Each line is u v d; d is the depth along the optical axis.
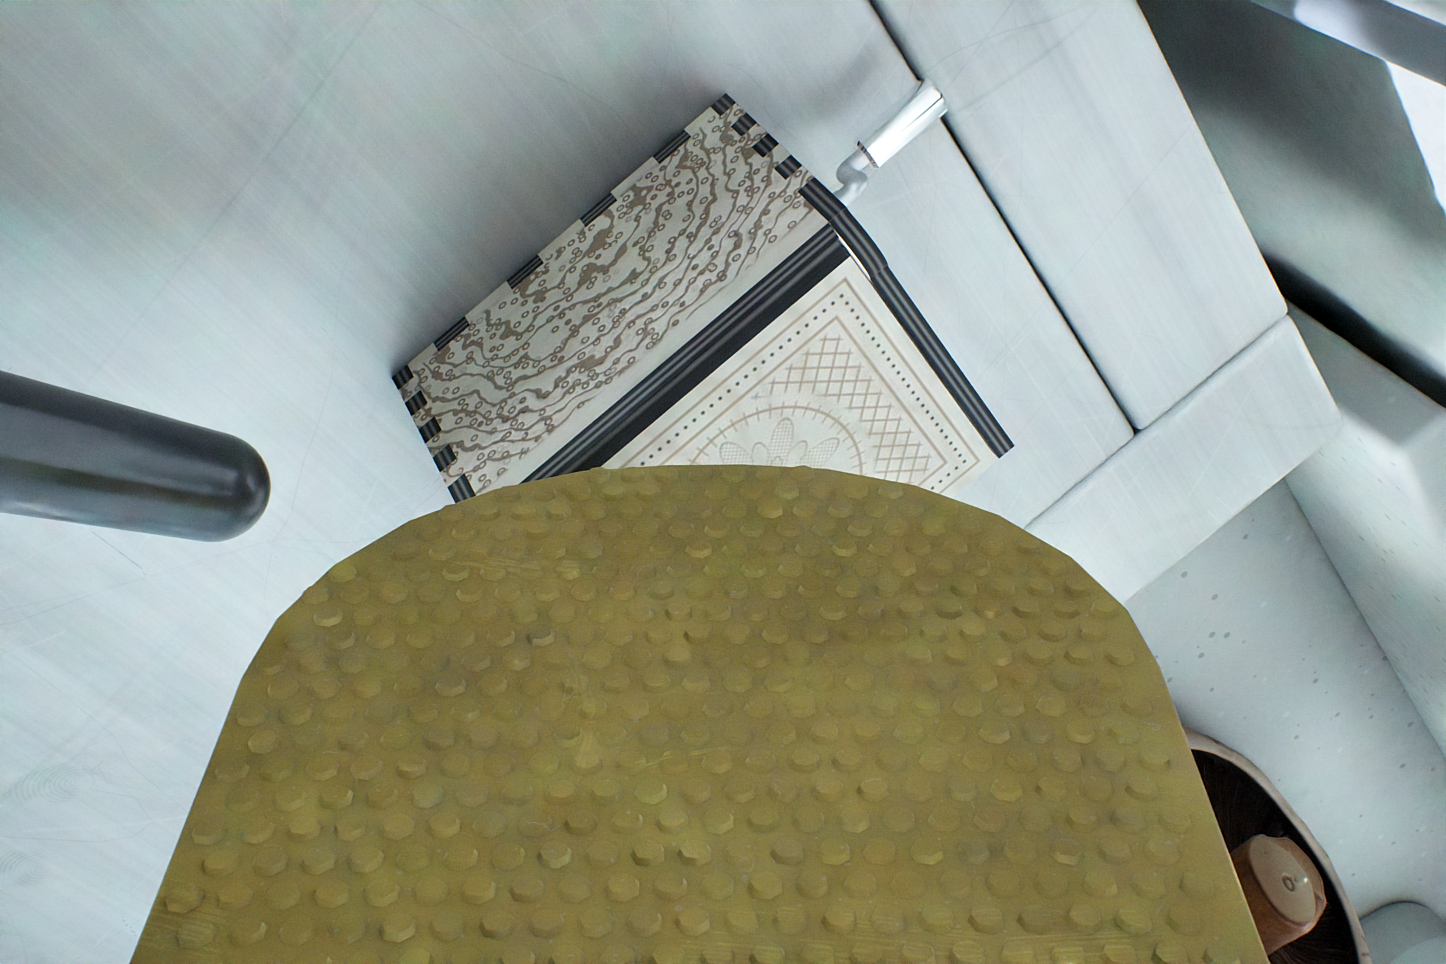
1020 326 0.310
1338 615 0.548
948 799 0.171
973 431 0.262
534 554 0.208
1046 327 0.312
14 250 0.238
